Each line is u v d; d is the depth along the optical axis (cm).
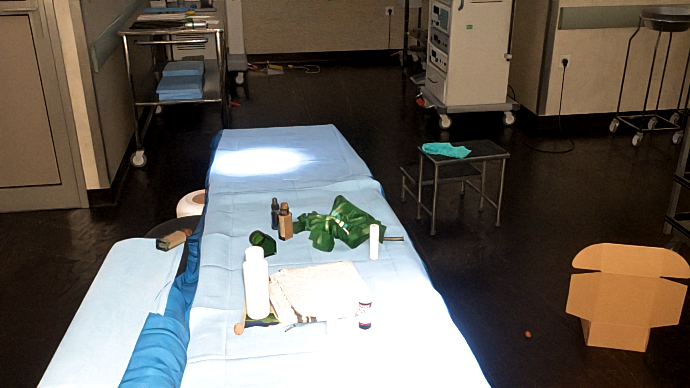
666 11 437.2
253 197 190.7
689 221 295.3
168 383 107.4
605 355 239.7
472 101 469.9
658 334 251.2
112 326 119.3
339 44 679.8
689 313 264.0
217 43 385.2
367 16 672.7
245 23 656.5
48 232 330.3
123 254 144.0
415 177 343.2
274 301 136.3
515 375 229.7
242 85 595.1
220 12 437.2
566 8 442.0
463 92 466.0
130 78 385.5
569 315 262.9
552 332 252.6
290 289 136.2
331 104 538.4
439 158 312.7
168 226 235.9
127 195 371.8
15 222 340.7
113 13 398.4
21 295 277.3
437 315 131.9
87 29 328.2
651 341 247.3
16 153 340.6
